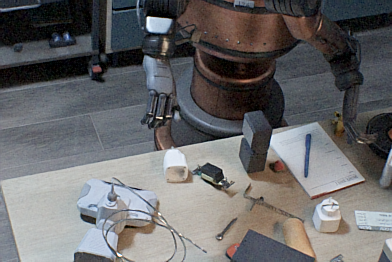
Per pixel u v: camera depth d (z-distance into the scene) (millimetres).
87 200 1888
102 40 3337
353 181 2041
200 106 2342
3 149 3063
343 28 1976
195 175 2025
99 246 1740
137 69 3435
